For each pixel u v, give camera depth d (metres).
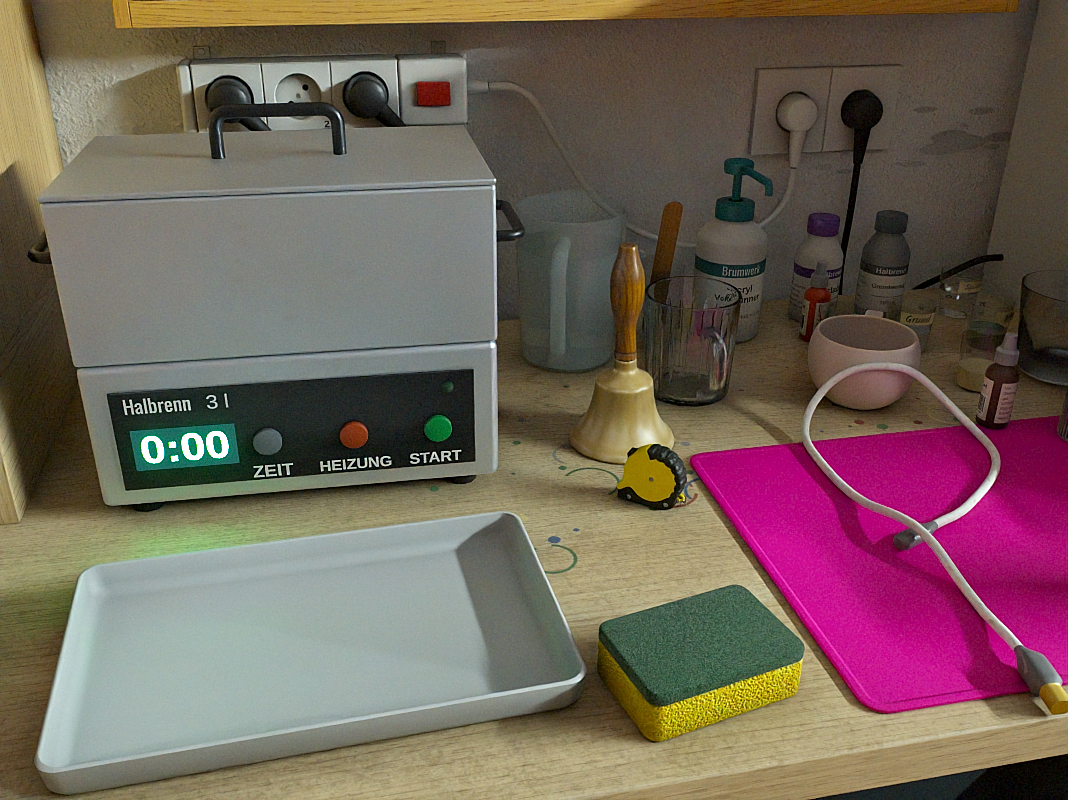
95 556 0.667
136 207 0.612
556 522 0.706
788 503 0.725
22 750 0.516
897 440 0.810
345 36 0.925
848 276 1.145
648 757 0.515
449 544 0.672
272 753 0.504
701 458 0.782
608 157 1.026
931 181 1.115
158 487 0.693
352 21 0.846
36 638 0.594
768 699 0.544
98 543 0.680
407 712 0.513
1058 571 0.654
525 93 0.959
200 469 0.692
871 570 0.654
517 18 0.873
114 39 0.887
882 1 0.934
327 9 0.838
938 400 0.880
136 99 0.911
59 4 0.866
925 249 1.151
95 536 0.688
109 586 0.626
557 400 0.876
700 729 0.532
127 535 0.689
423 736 0.527
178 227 0.622
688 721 0.524
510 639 0.591
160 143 0.728
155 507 0.716
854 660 0.577
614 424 0.780
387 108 0.903
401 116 0.926
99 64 0.893
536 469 0.771
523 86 0.978
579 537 0.690
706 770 0.507
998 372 0.808
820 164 1.079
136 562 0.626
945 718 0.540
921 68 1.056
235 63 0.879
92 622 0.600
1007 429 0.828
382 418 0.700
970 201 1.136
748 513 0.713
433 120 0.933
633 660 0.532
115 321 0.640
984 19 1.047
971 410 0.863
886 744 0.524
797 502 0.726
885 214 1.013
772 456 0.786
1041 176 1.020
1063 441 0.810
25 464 0.726
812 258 1.005
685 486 0.750
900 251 1.012
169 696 0.547
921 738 0.528
